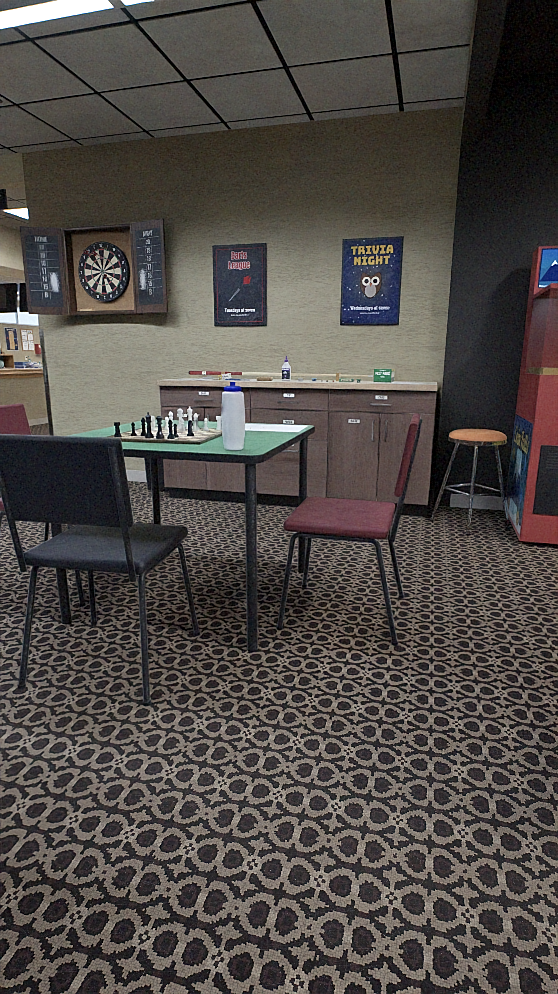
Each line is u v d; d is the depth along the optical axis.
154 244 4.053
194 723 1.595
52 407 4.814
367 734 1.553
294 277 4.009
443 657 1.961
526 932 1.006
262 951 0.973
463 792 1.342
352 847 1.188
